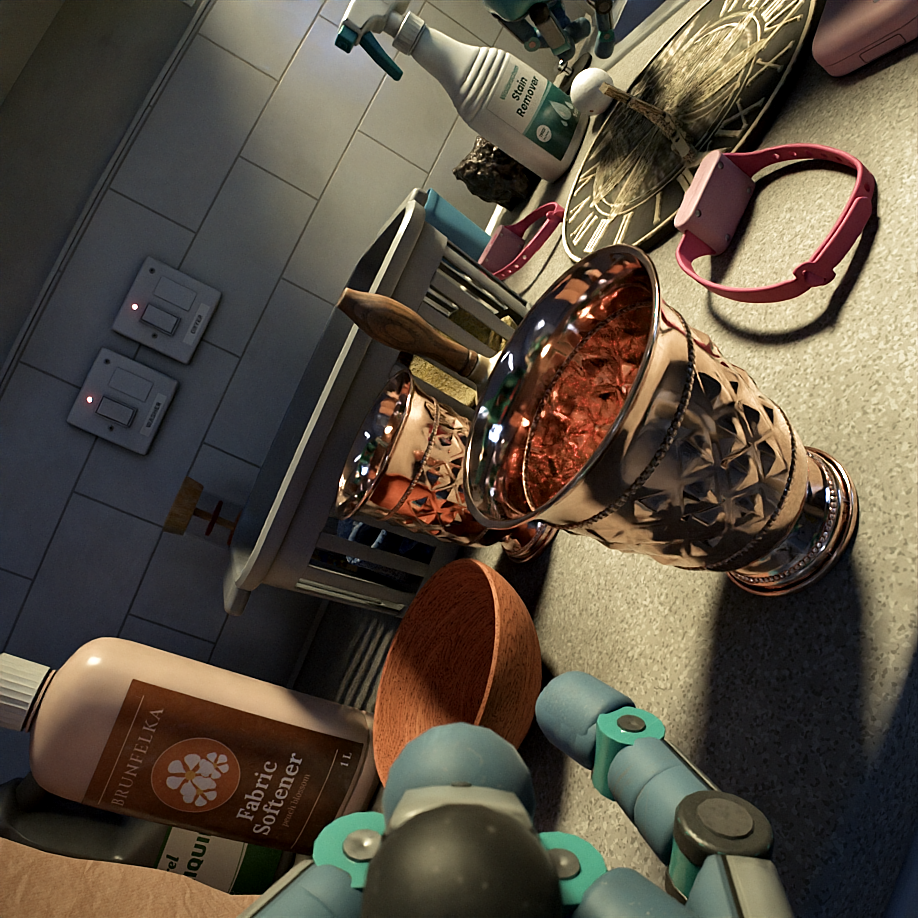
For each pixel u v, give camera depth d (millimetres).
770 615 209
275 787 378
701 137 376
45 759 333
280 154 663
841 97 282
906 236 219
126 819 466
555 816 256
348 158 692
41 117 579
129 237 610
